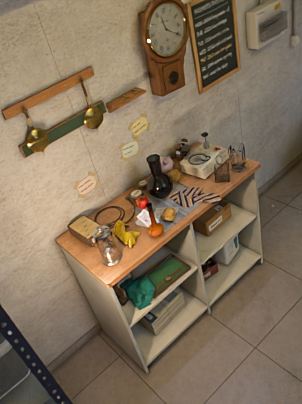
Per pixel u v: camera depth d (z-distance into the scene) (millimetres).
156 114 2399
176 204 2235
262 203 3410
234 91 2786
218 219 2570
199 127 2686
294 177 3582
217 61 2559
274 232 3123
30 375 1235
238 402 2206
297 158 3690
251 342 2461
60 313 2476
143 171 2498
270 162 3426
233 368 2359
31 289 2265
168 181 2248
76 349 2678
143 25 1992
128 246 2059
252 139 3133
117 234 2114
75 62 1943
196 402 2255
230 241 2763
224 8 2434
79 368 2579
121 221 2227
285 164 3603
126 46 2096
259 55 2821
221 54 2560
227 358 2415
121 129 2270
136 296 2271
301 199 3343
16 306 2240
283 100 3216
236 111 2880
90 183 2263
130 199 2359
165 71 2187
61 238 2226
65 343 2600
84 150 2159
